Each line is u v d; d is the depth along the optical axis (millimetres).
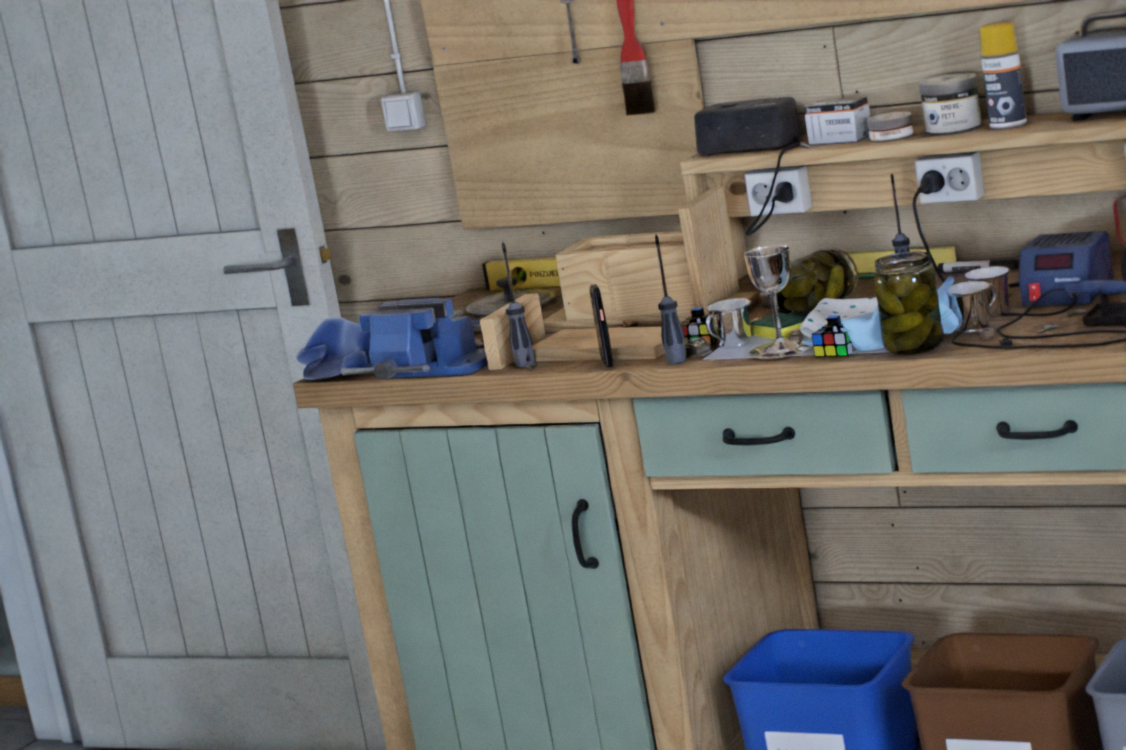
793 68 4158
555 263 4447
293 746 4852
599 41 4271
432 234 4580
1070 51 3824
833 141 4039
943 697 3811
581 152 4353
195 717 4934
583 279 4046
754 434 3728
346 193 4638
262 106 4431
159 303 4659
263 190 4485
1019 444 3540
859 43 4092
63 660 5033
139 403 4767
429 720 4174
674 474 3812
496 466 3954
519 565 3994
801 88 4162
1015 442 3542
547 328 4101
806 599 4401
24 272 4770
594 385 3798
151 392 4747
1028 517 4218
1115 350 3415
